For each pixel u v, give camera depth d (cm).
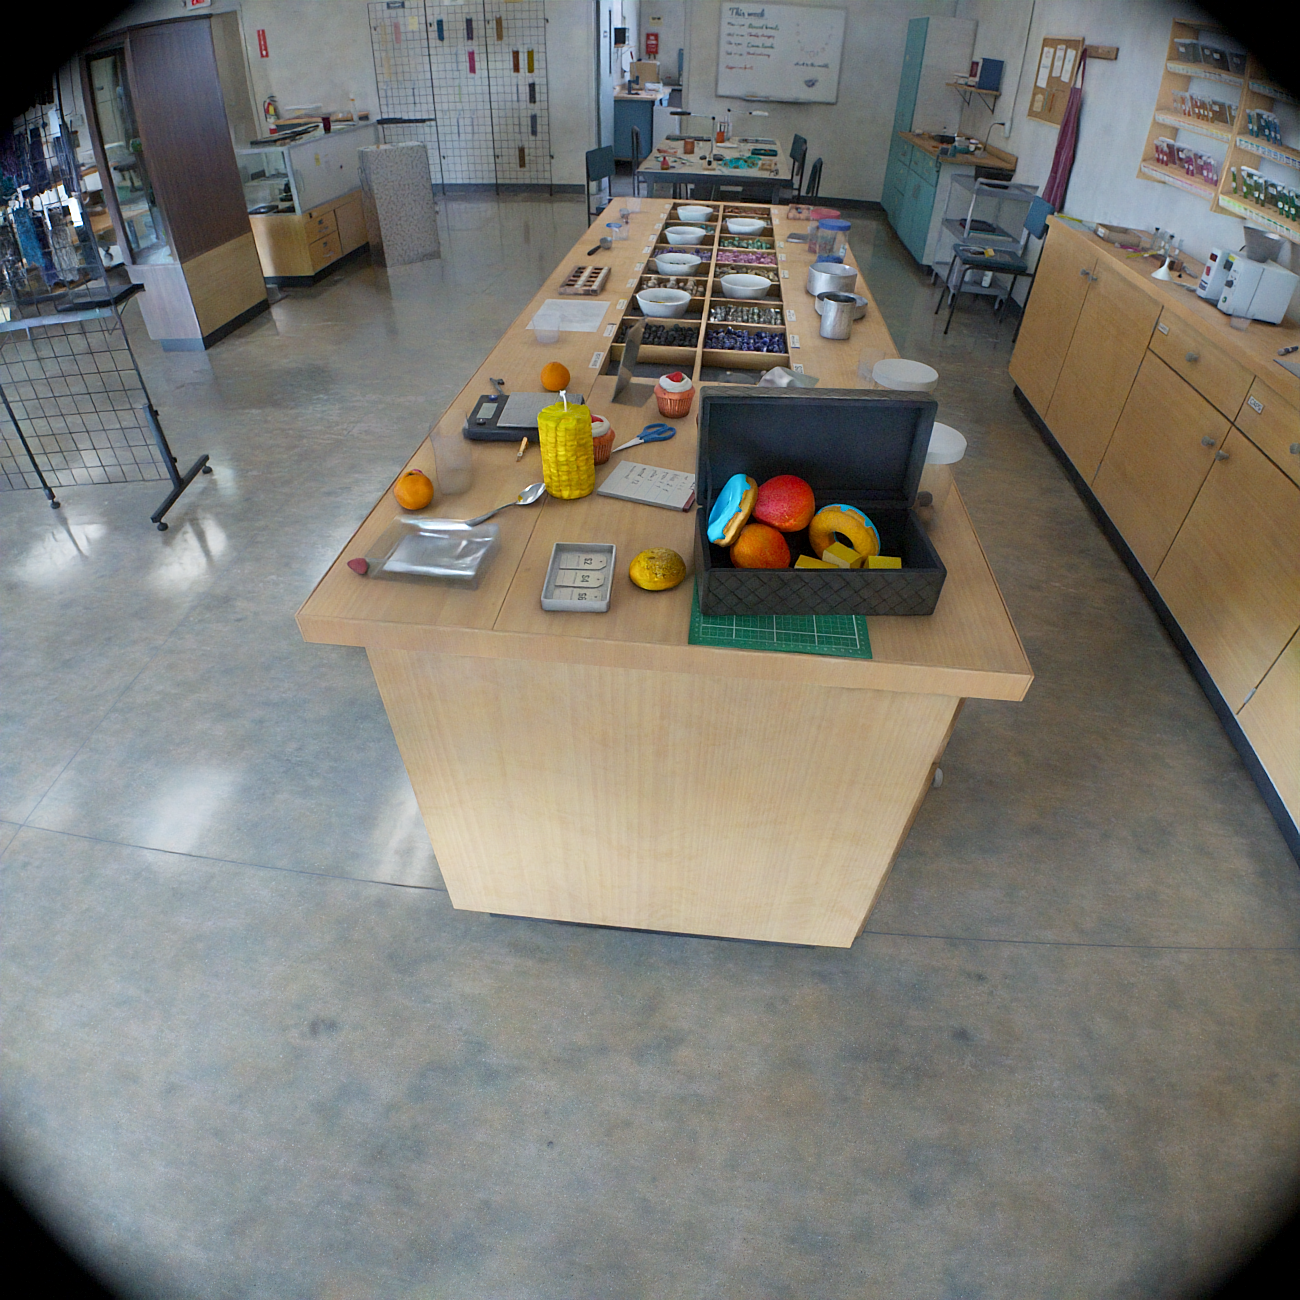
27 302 244.2
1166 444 229.8
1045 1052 136.2
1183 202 287.0
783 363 160.9
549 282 197.2
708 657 87.8
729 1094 130.9
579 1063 134.4
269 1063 130.8
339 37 669.5
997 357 421.9
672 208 287.8
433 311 453.2
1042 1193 117.3
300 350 402.5
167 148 342.6
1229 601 195.2
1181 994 144.1
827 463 97.3
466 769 114.5
